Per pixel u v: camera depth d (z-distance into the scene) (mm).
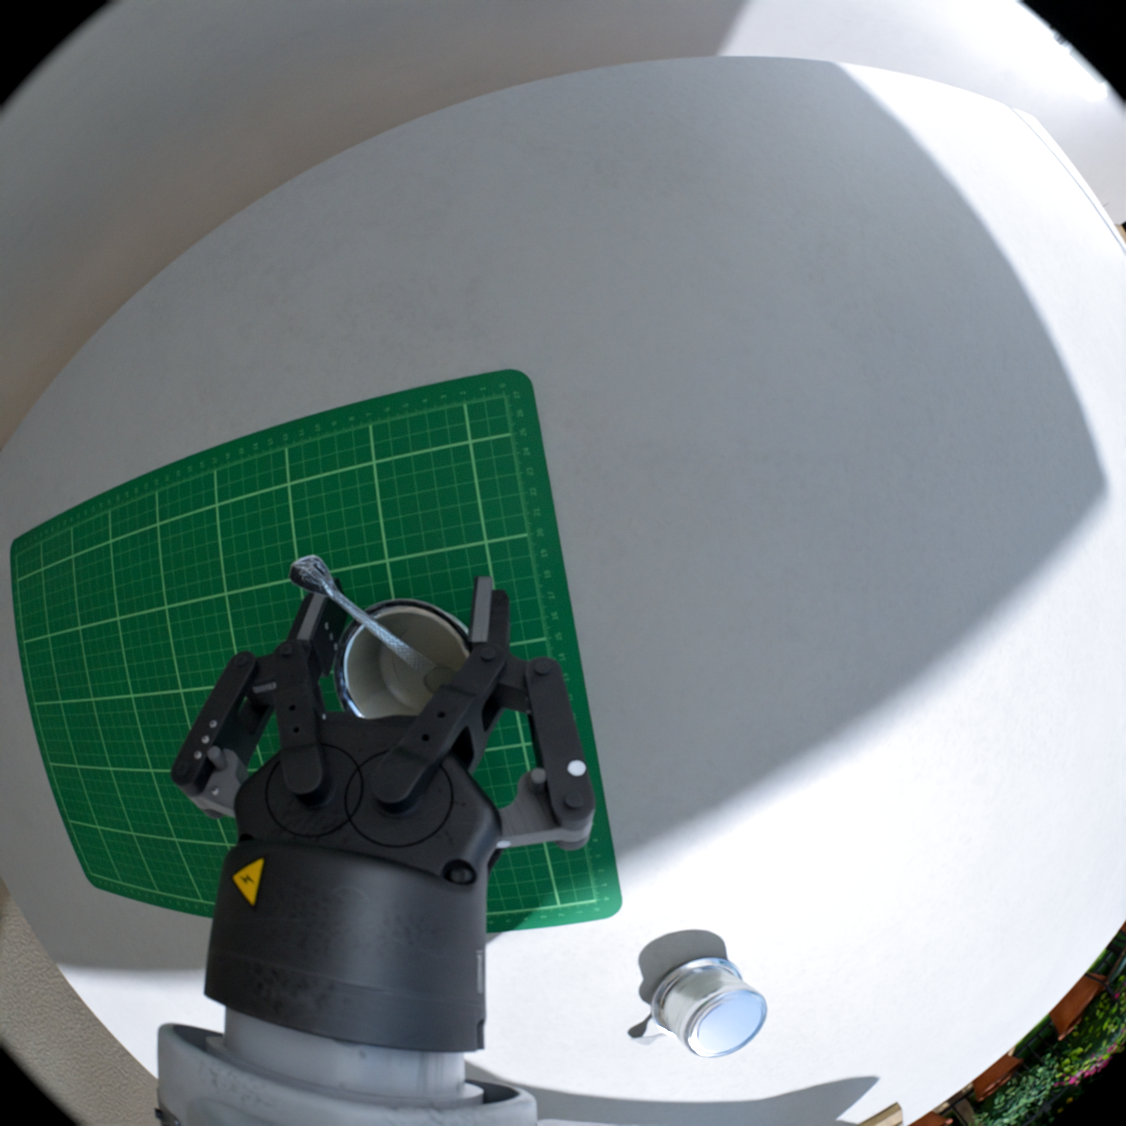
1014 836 262
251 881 88
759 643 257
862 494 259
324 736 147
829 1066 258
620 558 256
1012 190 267
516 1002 253
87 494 249
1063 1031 773
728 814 256
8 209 121
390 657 249
